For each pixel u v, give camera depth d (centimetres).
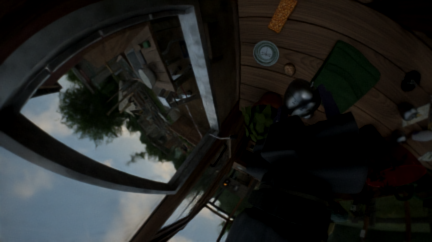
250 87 44.0
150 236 26.4
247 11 19.1
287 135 5.7
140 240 23.2
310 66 20.8
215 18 72.2
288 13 13.0
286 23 16.2
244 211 5.8
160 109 574.2
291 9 11.6
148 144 1897.7
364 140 12.3
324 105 6.5
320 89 7.8
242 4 17.7
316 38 13.7
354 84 11.4
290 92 11.3
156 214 35.5
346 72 11.9
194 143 301.5
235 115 73.4
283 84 32.6
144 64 75.2
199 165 53.6
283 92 35.0
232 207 1231.6
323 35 11.6
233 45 94.9
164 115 334.3
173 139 781.0
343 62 11.2
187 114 348.1
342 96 16.6
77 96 559.4
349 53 8.5
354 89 12.0
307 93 9.0
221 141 61.6
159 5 8.7
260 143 11.4
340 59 11.6
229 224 977.2
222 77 143.7
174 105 153.9
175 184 40.9
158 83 87.2
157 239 37.4
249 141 187.5
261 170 8.2
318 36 12.8
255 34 24.6
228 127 67.5
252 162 10.1
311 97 8.8
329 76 17.2
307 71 22.7
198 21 16.9
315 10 8.2
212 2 59.9
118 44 38.7
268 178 6.1
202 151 51.0
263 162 8.6
